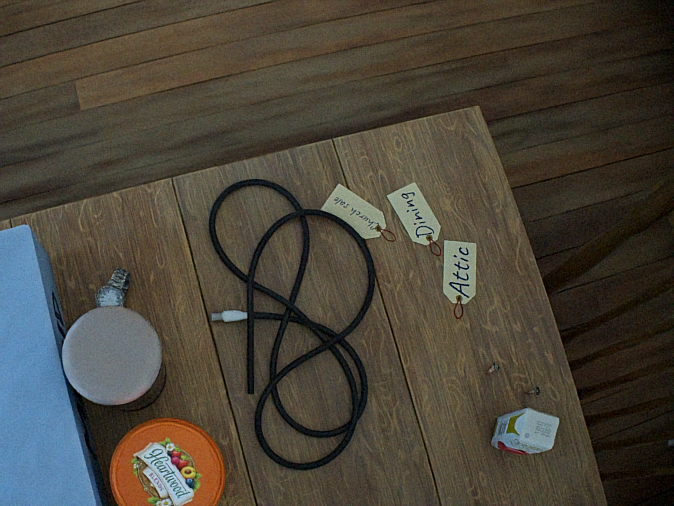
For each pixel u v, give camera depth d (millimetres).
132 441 823
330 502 909
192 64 1885
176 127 1845
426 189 1004
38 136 1847
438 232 988
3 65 1897
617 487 1611
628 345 961
